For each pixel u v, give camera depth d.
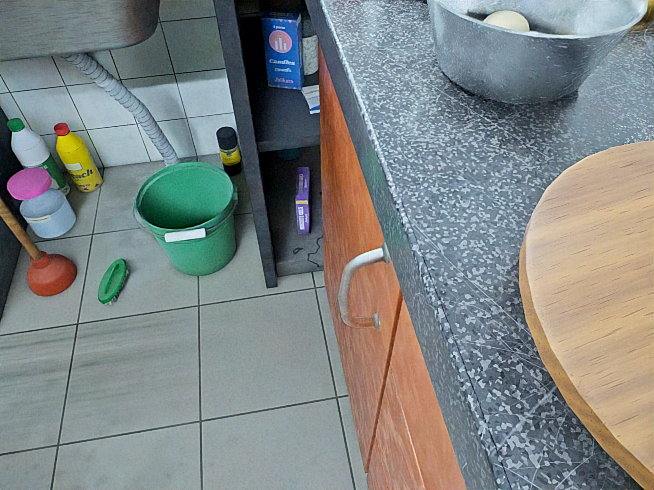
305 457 0.999
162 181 1.247
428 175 0.332
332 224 0.854
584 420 0.197
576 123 0.369
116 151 1.533
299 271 1.283
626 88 0.398
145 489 0.960
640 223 0.250
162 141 1.350
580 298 0.221
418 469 0.462
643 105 0.383
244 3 1.258
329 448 1.010
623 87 0.399
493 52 0.342
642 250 0.238
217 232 1.178
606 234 0.245
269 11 0.974
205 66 1.371
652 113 0.377
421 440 0.432
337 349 1.155
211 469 0.984
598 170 0.276
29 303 1.242
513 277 0.278
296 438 1.023
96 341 1.171
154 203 1.247
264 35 0.985
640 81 0.405
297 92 1.062
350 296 0.757
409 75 0.412
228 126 1.538
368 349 0.656
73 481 0.970
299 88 1.066
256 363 1.133
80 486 0.964
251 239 1.373
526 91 0.365
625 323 0.212
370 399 0.702
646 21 0.465
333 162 0.732
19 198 1.263
